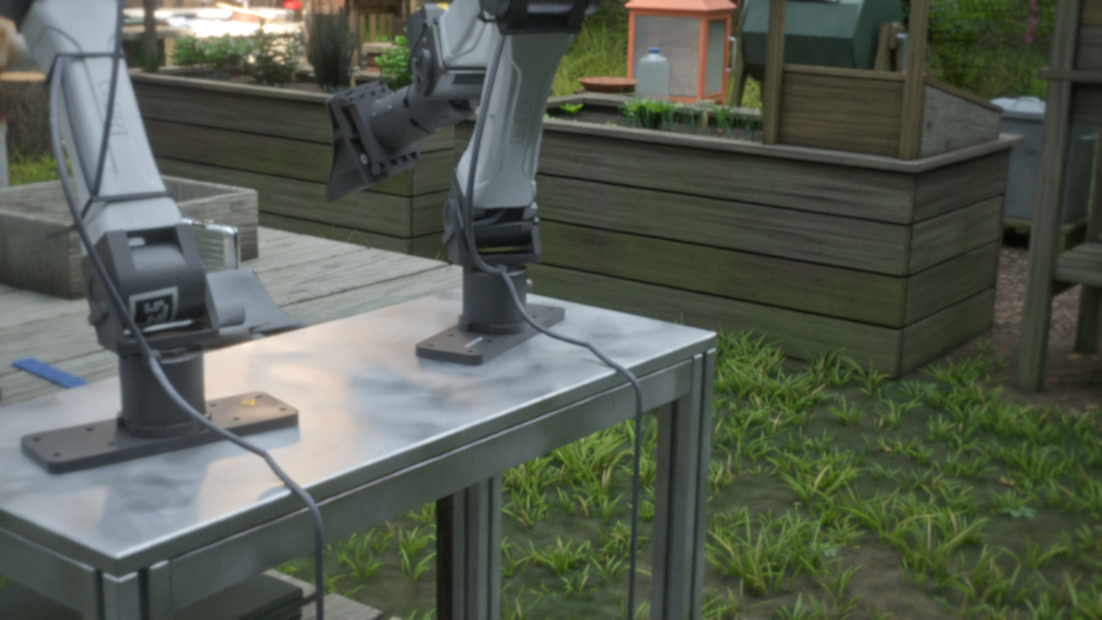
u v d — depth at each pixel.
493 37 1.264
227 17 8.678
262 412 1.138
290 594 1.870
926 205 3.964
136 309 1.062
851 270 4.021
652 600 1.502
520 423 1.213
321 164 5.178
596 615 2.564
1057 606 2.643
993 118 4.307
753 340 4.244
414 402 1.203
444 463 1.139
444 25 1.399
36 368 1.395
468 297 1.379
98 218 1.068
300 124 5.202
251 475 1.033
